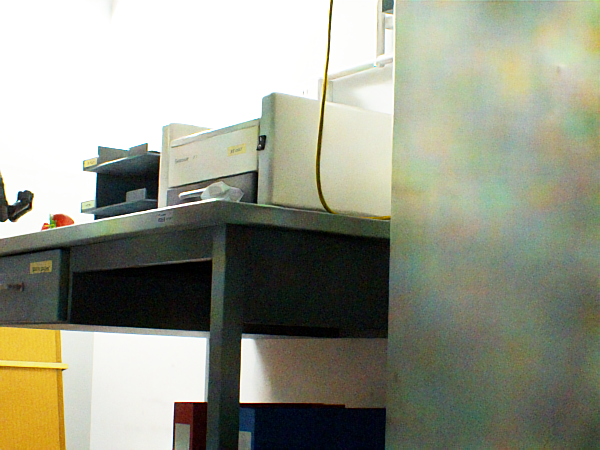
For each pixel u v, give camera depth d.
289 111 1.623
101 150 2.328
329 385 2.225
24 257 1.941
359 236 1.570
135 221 1.594
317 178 1.533
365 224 1.569
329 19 1.532
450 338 1.424
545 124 1.332
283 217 1.491
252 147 1.636
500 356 1.353
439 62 1.490
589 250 1.261
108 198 2.328
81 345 3.020
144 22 2.992
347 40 2.288
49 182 3.007
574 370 1.261
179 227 1.530
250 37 2.574
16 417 2.741
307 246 1.544
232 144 1.679
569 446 1.254
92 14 3.120
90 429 3.013
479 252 1.399
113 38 3.129
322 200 1.552
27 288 1.918
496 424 1.346
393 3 1.589
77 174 3.056
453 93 1.463
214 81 2.678
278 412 1.599
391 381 1.503
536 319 1.314
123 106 3.037
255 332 2.011
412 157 1.514
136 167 2.240
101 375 2.989
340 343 2.211
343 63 2.291
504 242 1.367
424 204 1.487
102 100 3.118
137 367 2.838
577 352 1.260
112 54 3.123
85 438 3.002
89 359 3.030
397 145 1.541
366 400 2.132
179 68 2.817
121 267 1.701
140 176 2.347
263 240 1.504
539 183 1.331
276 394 2.361
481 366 1.376
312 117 1.646
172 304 1.920
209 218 1.440
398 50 1.558
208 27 2.726
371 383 2.126
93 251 1.767
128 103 3.016
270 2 2.524
